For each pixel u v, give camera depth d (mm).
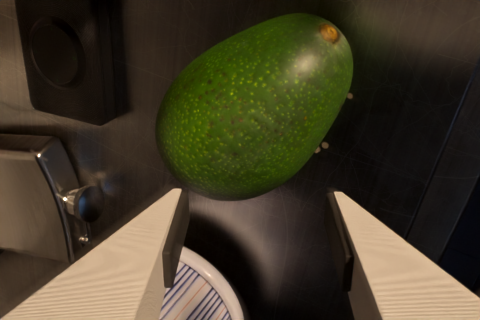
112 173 318
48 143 308
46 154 305
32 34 279
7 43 311
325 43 182
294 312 301
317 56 180
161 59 265
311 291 288
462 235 1190
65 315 83
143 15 259
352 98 229
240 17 236
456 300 88
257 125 183
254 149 187
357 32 215
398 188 238
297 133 188
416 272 97
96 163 321
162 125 204
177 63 262
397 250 105
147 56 268
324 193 257
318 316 294
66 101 291
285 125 185
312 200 262
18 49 308
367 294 94
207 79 188
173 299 263
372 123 230
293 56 179
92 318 82
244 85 182
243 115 183
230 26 240
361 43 217
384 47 213
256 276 302
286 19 188
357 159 241
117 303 86
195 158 194
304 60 179
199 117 188
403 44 209
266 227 283
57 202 318
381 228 115
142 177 308
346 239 113
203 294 276
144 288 91
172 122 197
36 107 305
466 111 257
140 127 292
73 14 262
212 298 279
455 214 283
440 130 218
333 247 122
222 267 311
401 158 231
